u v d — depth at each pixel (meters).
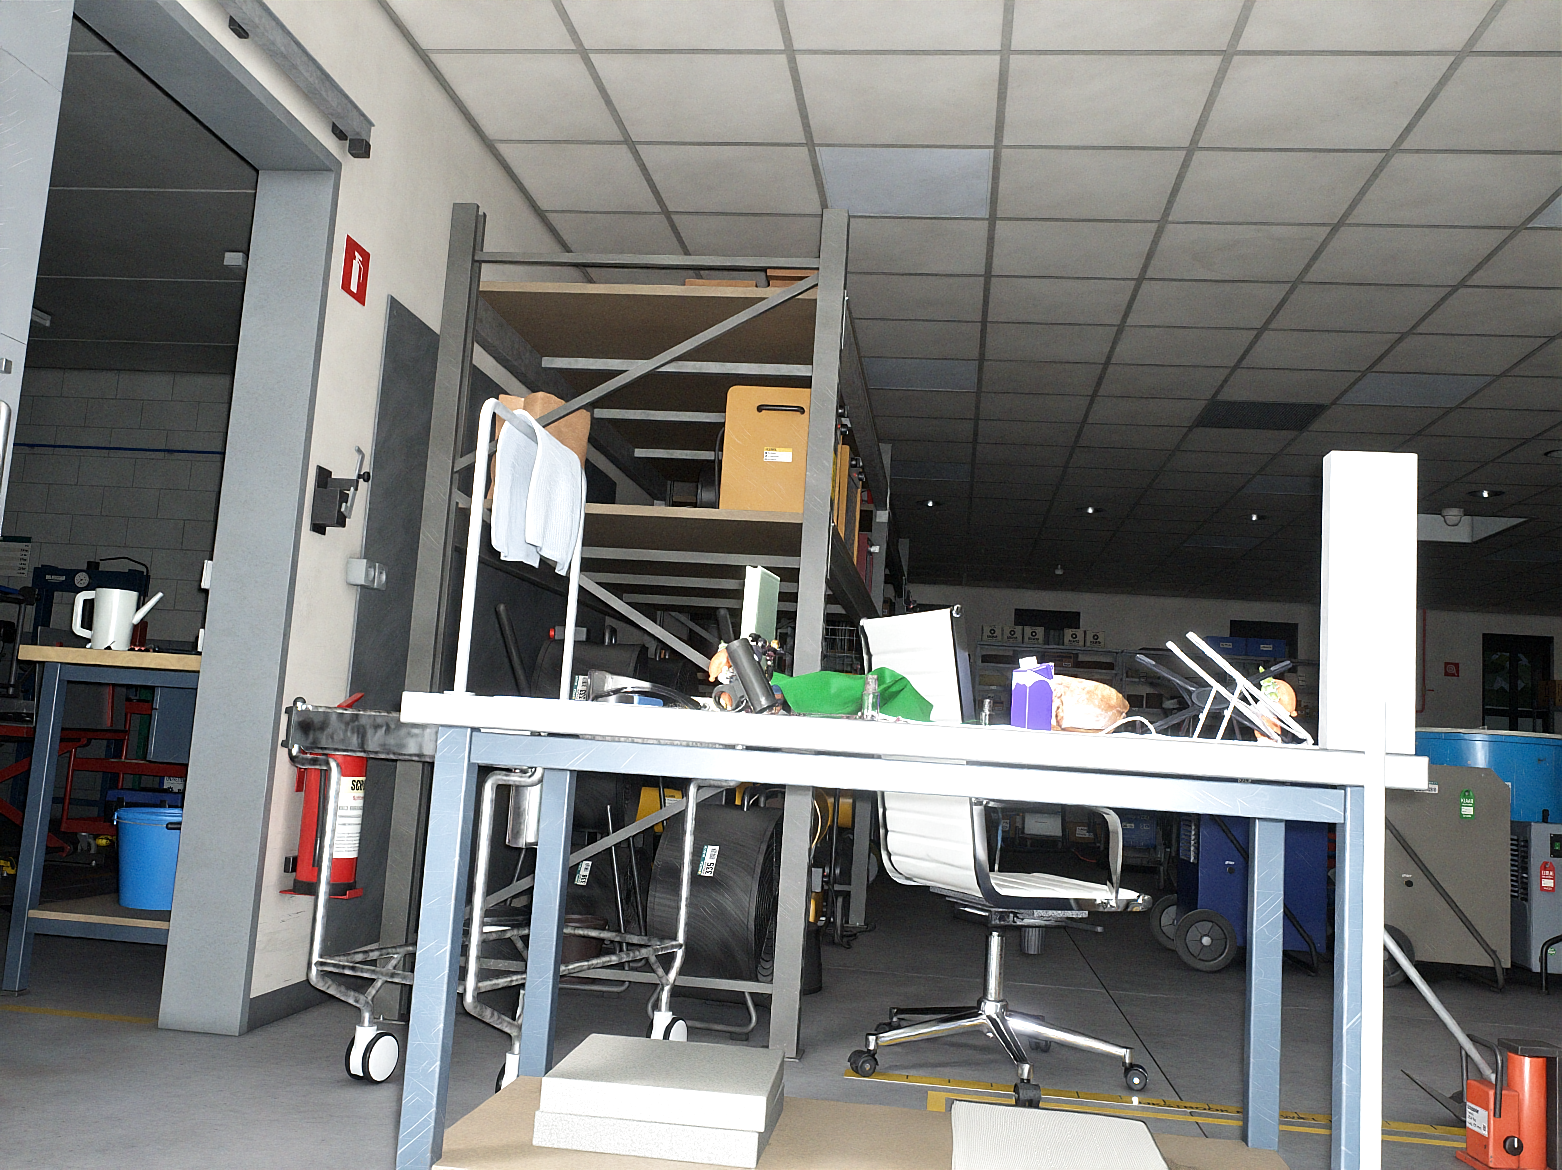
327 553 3.647
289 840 3.516
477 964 2.656
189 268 7.142
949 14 3.662
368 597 3.893
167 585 9.160
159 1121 2.579
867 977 4.794
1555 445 7.691
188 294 7.590
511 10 3.792
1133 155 4.427
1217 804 1.671
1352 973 1.623
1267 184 4.569
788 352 4.325
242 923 3.336
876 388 7.438
